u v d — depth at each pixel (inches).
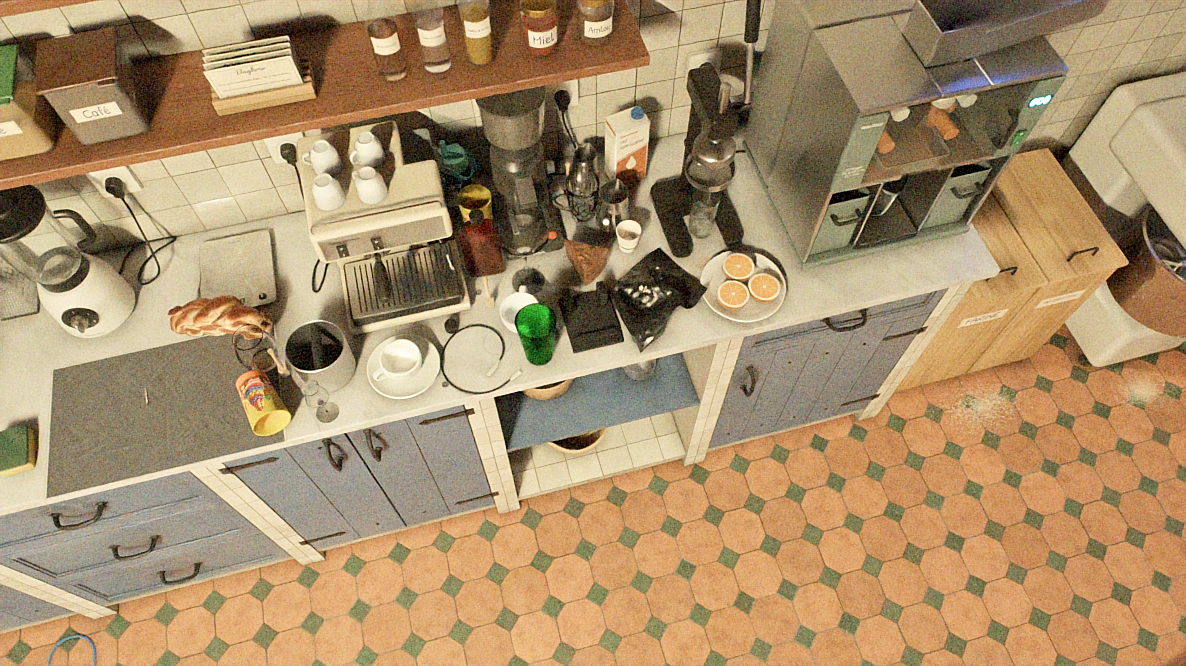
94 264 71.46
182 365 73.06
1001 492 104.79
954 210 77.37
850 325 82.74
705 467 106.23
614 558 100.43
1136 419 109.86
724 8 74.11
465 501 95.82
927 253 79.55
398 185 66.64
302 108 60.55
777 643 95.70
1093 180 104.42
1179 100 95.24
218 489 76.25
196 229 79.99
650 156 85.36
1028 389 111.96
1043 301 96.85
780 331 80.28
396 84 61.79
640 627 96.49
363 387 72.18
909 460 106.85
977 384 112.29
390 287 68.41
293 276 77.84
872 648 95.48
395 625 96.44
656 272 77.52
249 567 95.86
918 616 97.26
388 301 68.12
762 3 74.79
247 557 93.65
